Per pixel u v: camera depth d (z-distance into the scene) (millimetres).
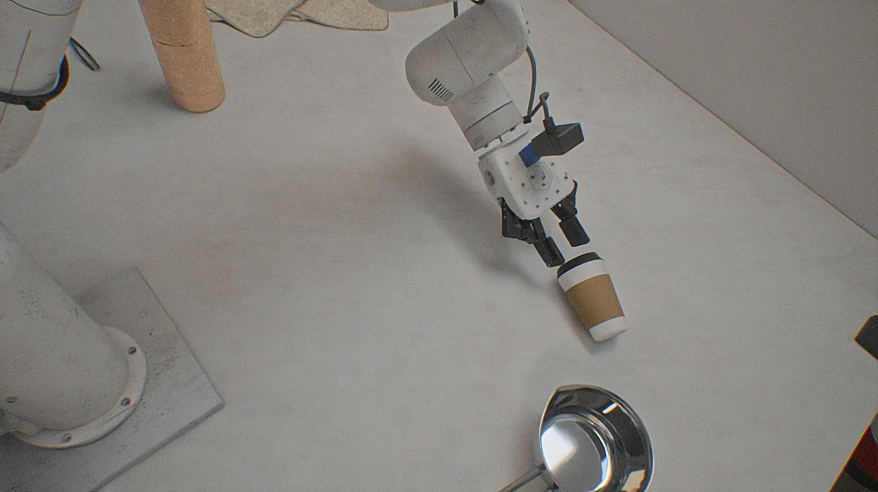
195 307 617
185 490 518
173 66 699
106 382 495
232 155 741
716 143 936
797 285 793
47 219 643
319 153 770
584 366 662
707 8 898
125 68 792
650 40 1002
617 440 598
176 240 658
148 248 646
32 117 295
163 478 520
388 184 762
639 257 770
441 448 580
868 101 792
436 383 618
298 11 907
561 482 577
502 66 577
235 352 597
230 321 615
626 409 573
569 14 1072
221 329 608
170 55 684
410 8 453
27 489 486
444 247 721
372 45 918
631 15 1007
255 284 644
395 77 885
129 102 760
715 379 684
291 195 723
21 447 502
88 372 461
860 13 749
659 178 864
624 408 574
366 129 811
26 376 399
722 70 928
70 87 756
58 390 439
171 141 736
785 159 921
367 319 645
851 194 870
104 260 628
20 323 361
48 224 640
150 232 657
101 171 692
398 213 738
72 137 712
